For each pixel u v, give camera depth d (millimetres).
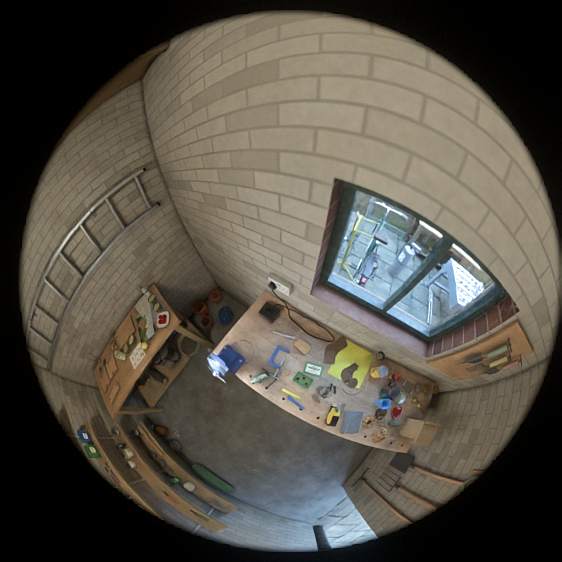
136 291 1024
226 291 2132
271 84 167
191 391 1315
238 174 478
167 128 384
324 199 393
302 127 255
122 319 916
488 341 228
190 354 1393
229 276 1475
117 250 719
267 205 529
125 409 535
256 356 873
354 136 220
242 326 982
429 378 695
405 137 158
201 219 933
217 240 1022
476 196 125
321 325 997
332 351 892
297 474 779
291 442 1062
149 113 284
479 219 146
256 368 830
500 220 96
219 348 886
